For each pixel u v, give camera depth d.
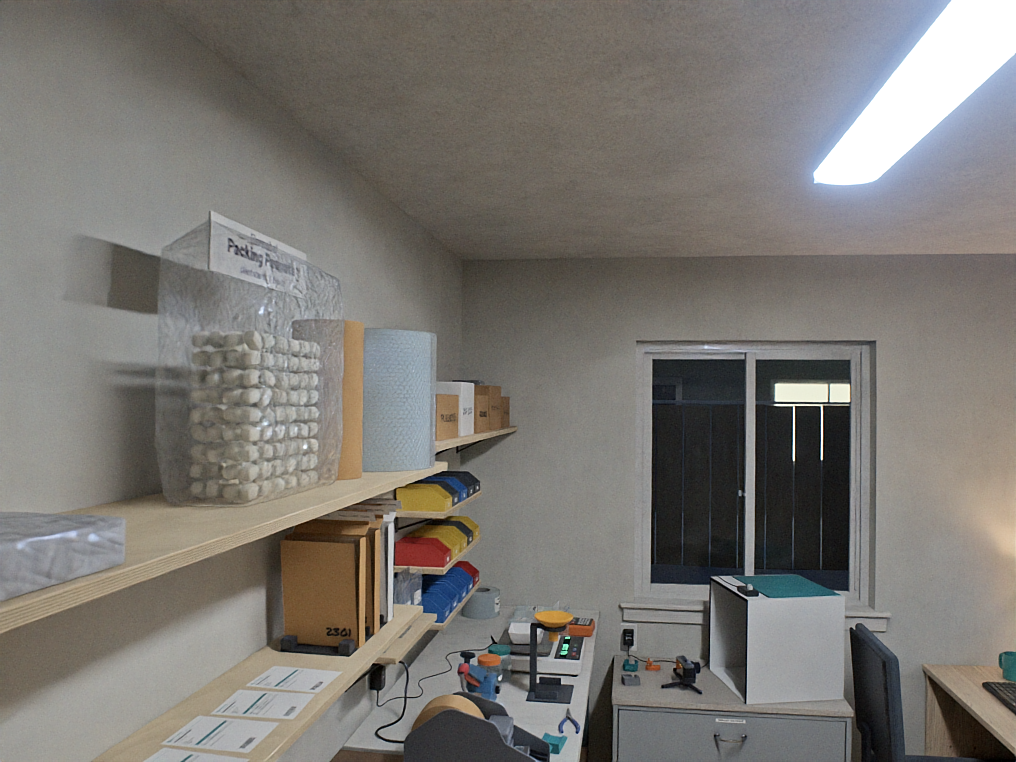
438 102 1.617
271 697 1.308
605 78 1.486
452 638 2.912
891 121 1.525
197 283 1.338
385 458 1.649
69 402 1.026
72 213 1.027
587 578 3.353
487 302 3.450
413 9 1.224
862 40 1.302
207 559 1.373
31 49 0.945
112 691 1.110
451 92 1.563
